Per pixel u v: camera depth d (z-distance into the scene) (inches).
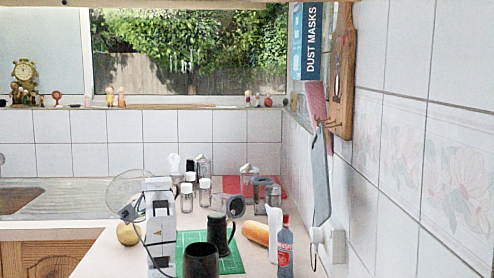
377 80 28.67
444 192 19.99
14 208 75.45
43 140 78.86
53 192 71.26
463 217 18.43
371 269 30.17
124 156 79.55
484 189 16.94
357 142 33.03
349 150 35.17
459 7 18.74
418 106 22.57
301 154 58.22
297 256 47.52
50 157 79.37
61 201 67.43
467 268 18.20
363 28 31.67
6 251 57.08
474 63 17.59
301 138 58.15
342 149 37.31
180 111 78.39
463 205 18.43
